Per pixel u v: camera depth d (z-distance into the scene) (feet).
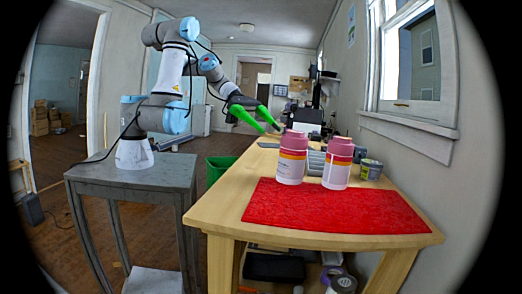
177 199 1.723
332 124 8.459
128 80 9.505
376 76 4.112
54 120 13.500
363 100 4.455
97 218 4.776
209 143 15.351
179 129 1.857
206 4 9.833
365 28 4.187
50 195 4.940
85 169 1.686
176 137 14.075
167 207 6.257
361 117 4.579
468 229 1.008
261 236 1.346
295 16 10.830
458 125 1.376
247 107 2.481
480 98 1.025
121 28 7.925
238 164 2.714
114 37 7.675
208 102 20.206
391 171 2.868
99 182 1.566
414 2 2.178
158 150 11.544
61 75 14.282
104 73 7.714
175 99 1.787
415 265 1.640
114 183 1.596
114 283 2.905
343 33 6.952
